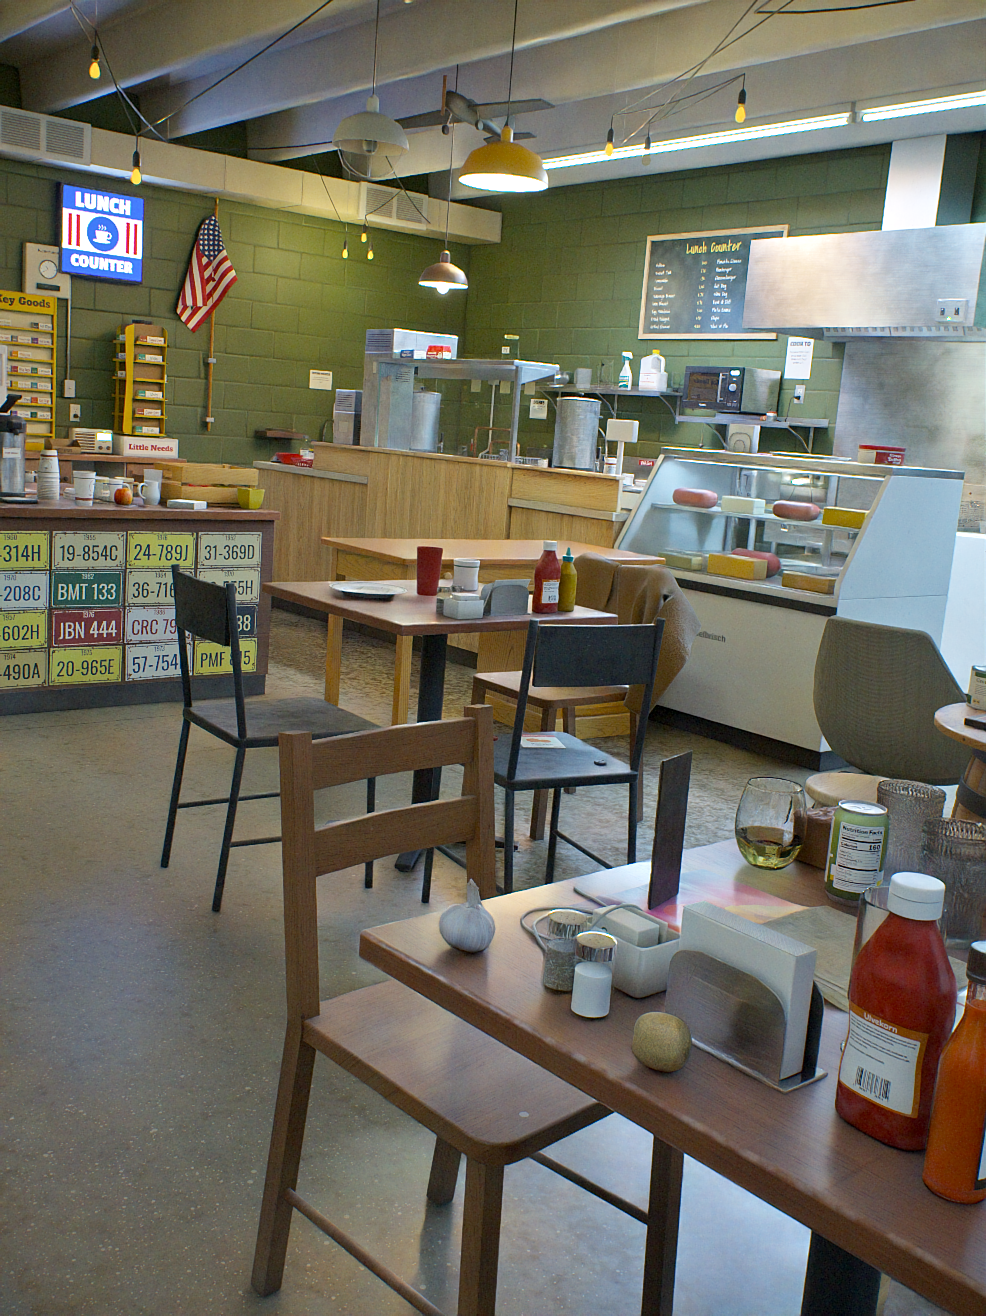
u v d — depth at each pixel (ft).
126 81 23.989
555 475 20.501
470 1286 5.086
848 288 23.290
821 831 5.379
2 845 12.017
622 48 21.551
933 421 25.255
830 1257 4.395
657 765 16.738
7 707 16.745
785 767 17.140
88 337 29.621
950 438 24.996
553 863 11.925
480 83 24.395
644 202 30.778
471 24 20.344
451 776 15.487
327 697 17.552
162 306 30.593
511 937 4.433
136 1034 8.658
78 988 9.260
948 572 17.994
